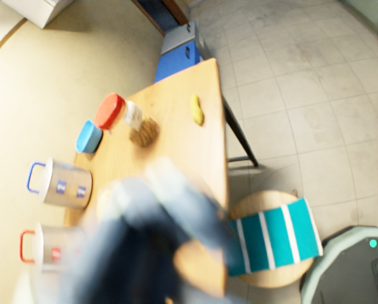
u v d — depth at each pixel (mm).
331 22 806
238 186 909
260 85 1042
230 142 1034
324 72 787
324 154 685
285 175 779
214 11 1756
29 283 267
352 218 496
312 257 284
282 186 769
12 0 246
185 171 249
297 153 776
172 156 273
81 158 492
